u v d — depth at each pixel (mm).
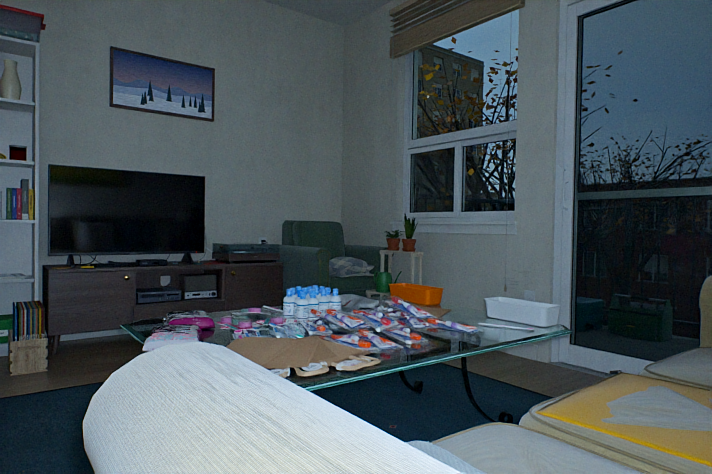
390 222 3870
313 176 4285
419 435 1785
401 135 3893
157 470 339
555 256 2811
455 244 3375
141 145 3425
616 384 1052
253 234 3955
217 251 3777
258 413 356
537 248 2870
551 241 2801
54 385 2289
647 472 706
